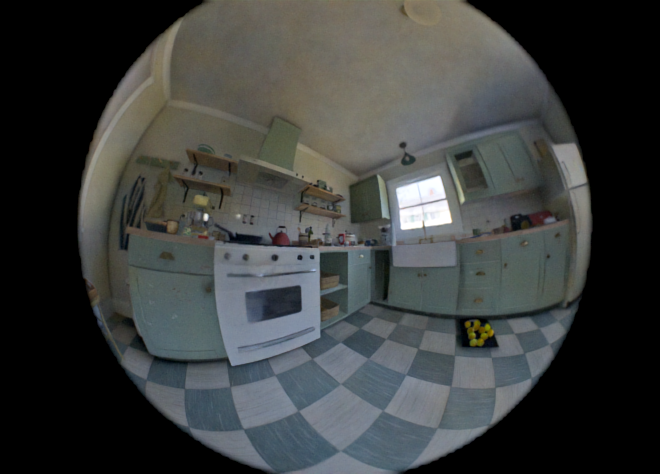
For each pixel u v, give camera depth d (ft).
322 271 4.854
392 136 5.077
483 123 2.517
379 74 2.330
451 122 3.347
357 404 0.824
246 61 1.453
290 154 4.372
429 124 3.881
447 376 0.828
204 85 1.509
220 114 2.943
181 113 1.711
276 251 2.504
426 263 3.609
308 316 2.686
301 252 2.931
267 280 2.232
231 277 1.641
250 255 2.105
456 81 1.576
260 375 1.248
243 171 3.237
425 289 3.485
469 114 2.538
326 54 1.781
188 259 1.330
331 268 4.823
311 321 2.706
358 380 1.386
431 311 3.106
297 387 1.167
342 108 3.835
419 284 3.689
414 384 0.985
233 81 1.944
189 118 2.047
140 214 1.090
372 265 5.321
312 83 2.761
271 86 2.615
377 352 2.176
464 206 4.042
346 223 7.597
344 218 7.566
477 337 1.338
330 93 3.187
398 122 4.207
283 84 2.642
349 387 1.226
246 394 0.688
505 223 2.301
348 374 1.569
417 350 1.904
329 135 5.299
